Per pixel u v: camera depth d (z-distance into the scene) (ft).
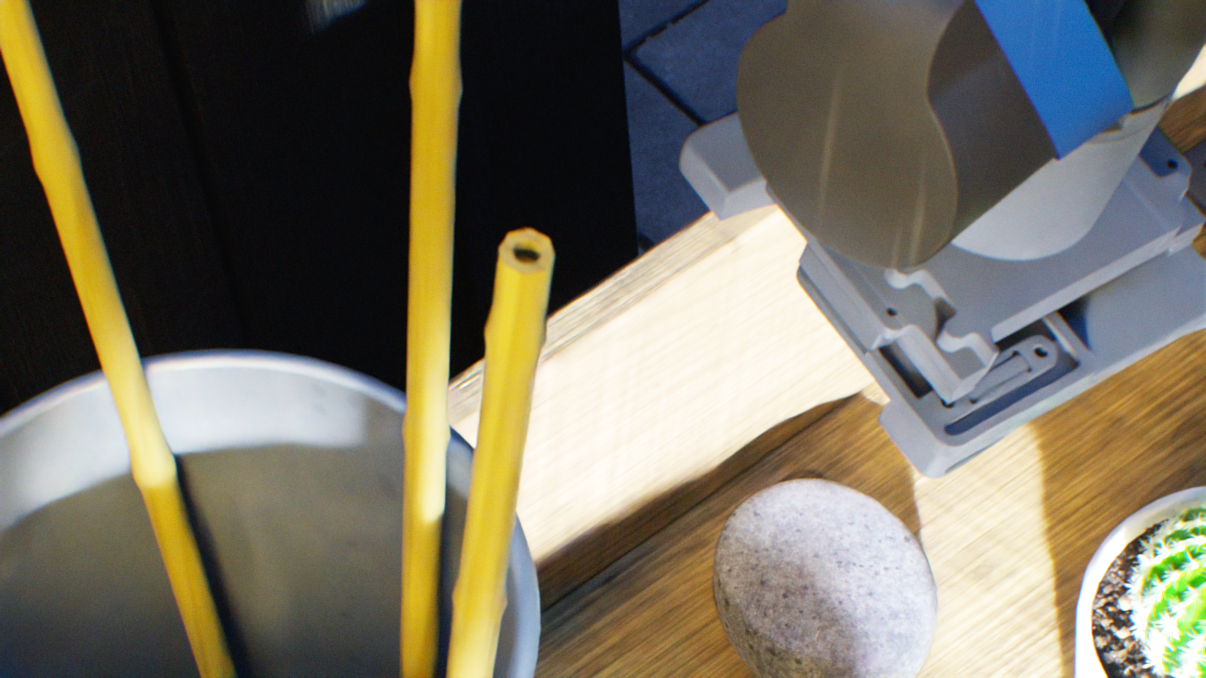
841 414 3.194
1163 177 2.246
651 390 2.908
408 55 3.497
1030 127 1.829
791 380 3.083
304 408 2.191
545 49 3.527
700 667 3.032
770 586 2.960
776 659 2.938
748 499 3.027
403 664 2.271
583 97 3.644
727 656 3.037
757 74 1.866
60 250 3.331
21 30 1.904
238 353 2.167
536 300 1.465
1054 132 1.838
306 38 3.357
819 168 1.878
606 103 3.685
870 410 3.194
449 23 1.749
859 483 3.143
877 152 1.827
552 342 2.775
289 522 2.311
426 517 2.119
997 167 1.821
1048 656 3.011
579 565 3.058
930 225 1.833
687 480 3.085
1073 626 3.028
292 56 3.362
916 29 1.740
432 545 2.147
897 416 2.189
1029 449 3.152
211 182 3.445
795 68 1.835
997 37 1.756
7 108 3.121
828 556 2.973
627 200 3.866
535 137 3.636
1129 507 3.103
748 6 7.120
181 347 3.597
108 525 2.276
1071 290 2.190
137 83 3.225
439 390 2.012
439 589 2.203
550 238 3.810
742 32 7.076
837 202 1.886
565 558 3.028
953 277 2.155
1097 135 2.042
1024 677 2.999
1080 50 1.790
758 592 2.957
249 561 2.355
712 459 3.089
